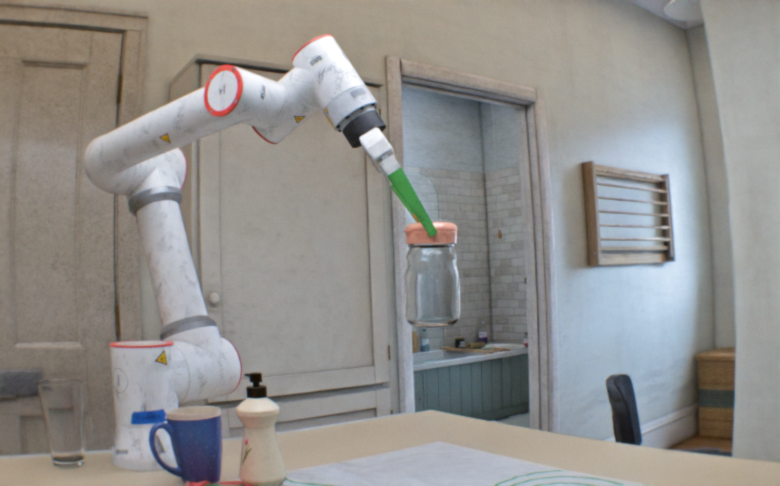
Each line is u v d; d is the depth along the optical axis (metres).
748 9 1.344
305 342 2.026
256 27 2.330
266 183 1.994
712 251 4.209
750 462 0.823
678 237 3.936
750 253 1.371
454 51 2.904
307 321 2.037
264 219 1.981
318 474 0.987
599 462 0.954
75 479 0.891
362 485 0.924
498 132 6.029
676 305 3.863
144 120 1.033
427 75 2.771
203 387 1.117
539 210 3.152
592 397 3.286
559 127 3.292
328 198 2.120
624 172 3.582
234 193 1.929
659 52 4.041
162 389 1.024
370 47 2.630
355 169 2.190
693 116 4.236
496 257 6.032
